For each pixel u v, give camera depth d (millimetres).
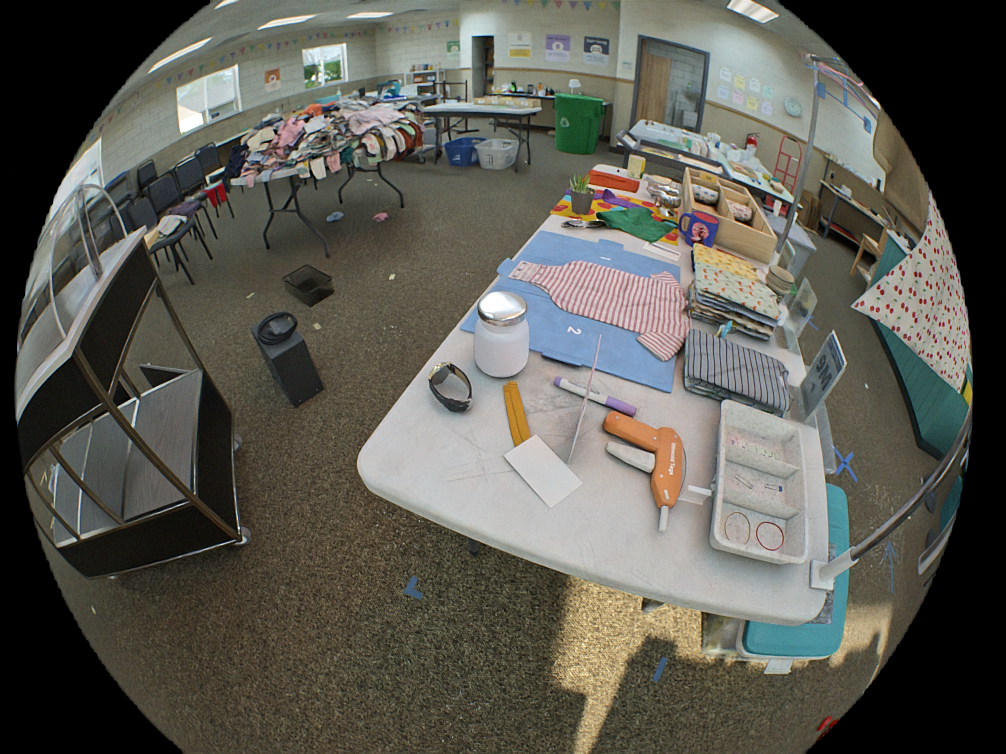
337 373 1688
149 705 465
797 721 555
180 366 1729
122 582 856
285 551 1114
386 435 563
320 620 967
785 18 1186
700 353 635
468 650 941
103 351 504
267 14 2672
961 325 141
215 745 511
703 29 2808
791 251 765
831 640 550
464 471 525
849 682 549
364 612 1003
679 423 581
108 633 628
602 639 954
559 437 565
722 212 1208
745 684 764
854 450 1358
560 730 758
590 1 3679
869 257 3640
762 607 365
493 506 490
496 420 585
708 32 2808
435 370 598
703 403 610
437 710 804
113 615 719
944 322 182
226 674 762
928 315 200
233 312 2059
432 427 575
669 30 3082
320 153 1799
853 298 2493
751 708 689
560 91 5225
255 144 1719
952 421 951
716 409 601
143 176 3535
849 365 1809
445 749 714
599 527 467
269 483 1289
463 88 6565
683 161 1671
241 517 1179
